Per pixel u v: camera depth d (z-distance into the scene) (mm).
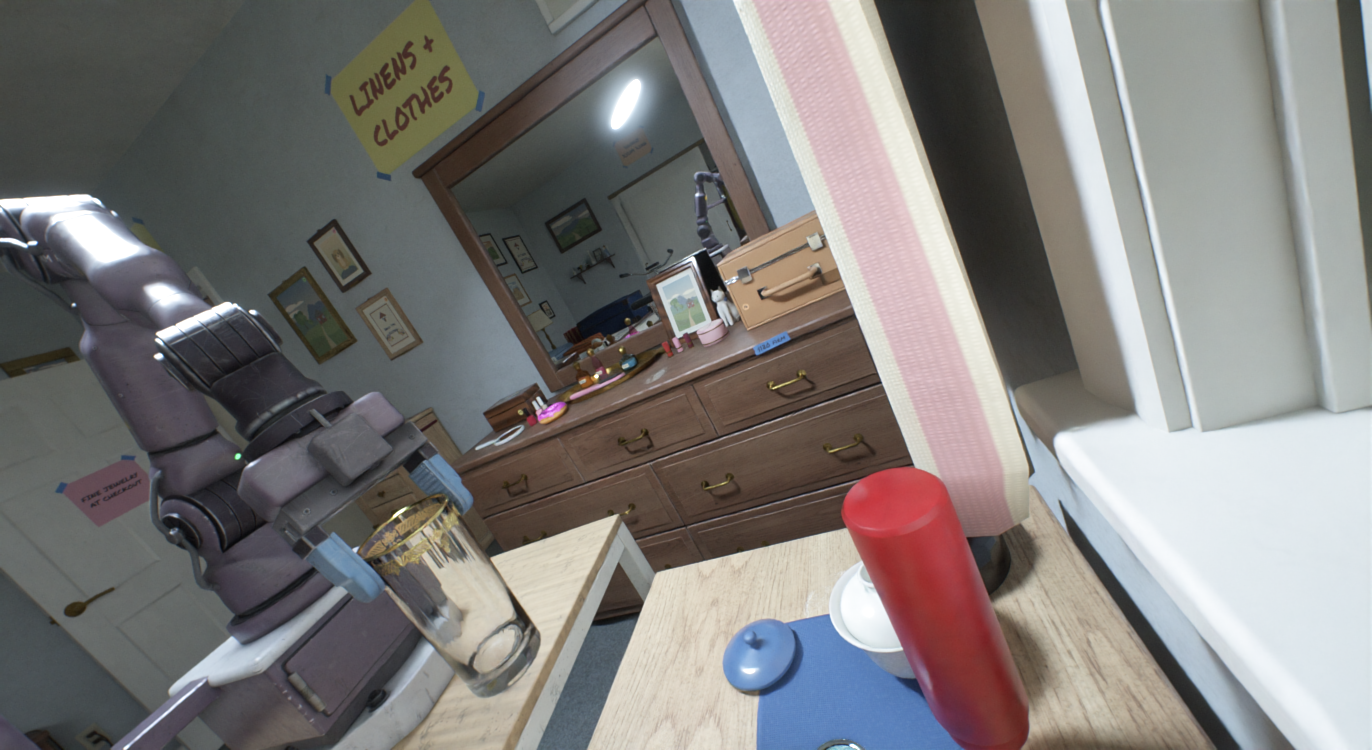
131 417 481
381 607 601
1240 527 159
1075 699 321
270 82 1870
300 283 2205
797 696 414
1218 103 159
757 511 1456
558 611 629
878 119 211
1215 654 269
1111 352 220
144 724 472
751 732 406
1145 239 182
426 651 605
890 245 233
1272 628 132
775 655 442
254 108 1930
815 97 220
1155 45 157
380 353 2263
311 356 2376
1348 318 166
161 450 506
